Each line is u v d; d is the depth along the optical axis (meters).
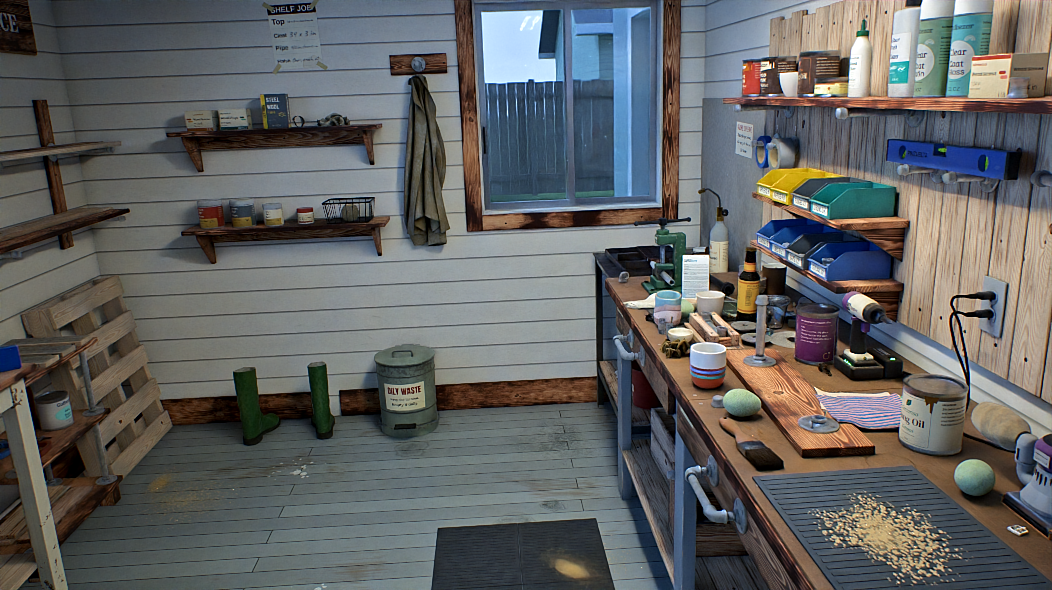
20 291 3.087
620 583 2.530
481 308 3.869
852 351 1.865
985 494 1.310
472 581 2.561
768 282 2.589
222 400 3.899
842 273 1.971
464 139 3.639
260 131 3.404
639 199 3.856
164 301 3.771
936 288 1.790
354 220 3.610
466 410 3.971
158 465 3.488
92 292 3.405
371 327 3.862
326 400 3.658
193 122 3.441
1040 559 1.129
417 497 3.124
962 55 1.481
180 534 2.918
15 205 3.082
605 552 2.704
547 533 2.825
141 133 3.570
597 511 2.970
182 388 3.887
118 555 2.796
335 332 3.858
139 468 3.466
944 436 1.438
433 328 3.881
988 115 1.576
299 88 3.559
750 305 2.261
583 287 3.871
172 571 2.687
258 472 3.386
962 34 1.475
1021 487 1.328
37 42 3.290
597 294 3.828
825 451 1.460
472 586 2.535
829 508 1.278
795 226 2.353
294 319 3.830
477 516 2.966
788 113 2.595
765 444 1.523
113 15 3.439
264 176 3.649
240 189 3.658
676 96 3.644
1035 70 1.333
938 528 1.209
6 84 3.062
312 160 3.643
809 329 1.923
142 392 3.640
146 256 3.712
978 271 1.633
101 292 3.477
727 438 1.555
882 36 1.975
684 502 2.016
